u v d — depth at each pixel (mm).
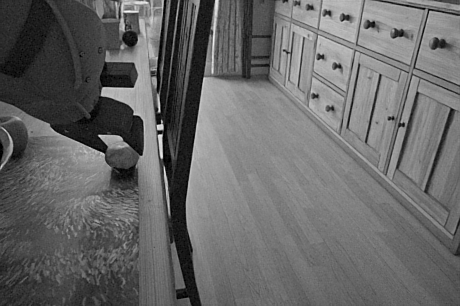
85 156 708
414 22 1730
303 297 1378
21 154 709
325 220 1792
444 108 1593
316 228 1737
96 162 689
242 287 1413
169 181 1234
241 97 3364
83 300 412
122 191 606
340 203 1921
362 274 1487
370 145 2174
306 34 2888
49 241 496
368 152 2179
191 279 1125
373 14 2033
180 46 1122
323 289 1414
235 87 3623
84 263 462
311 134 2680
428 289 1426
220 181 2084
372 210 1874
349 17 2271
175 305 412
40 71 315
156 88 2108
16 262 461
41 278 439
